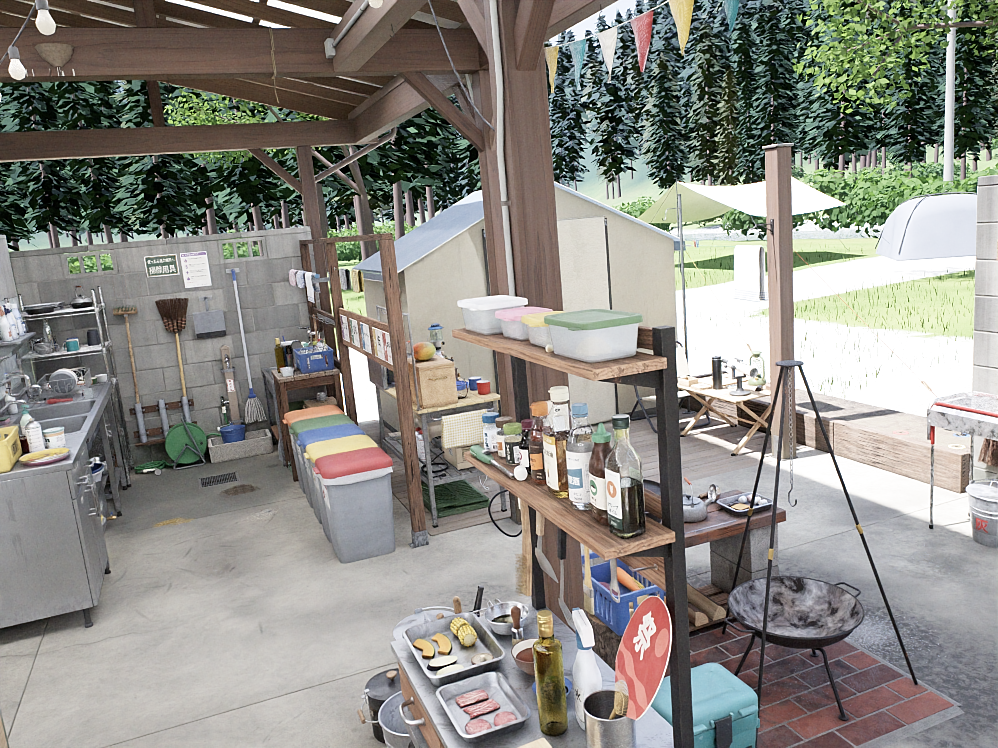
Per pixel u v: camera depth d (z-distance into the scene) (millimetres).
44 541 3759
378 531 4425
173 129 6565
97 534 4251
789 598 3046
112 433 6046
